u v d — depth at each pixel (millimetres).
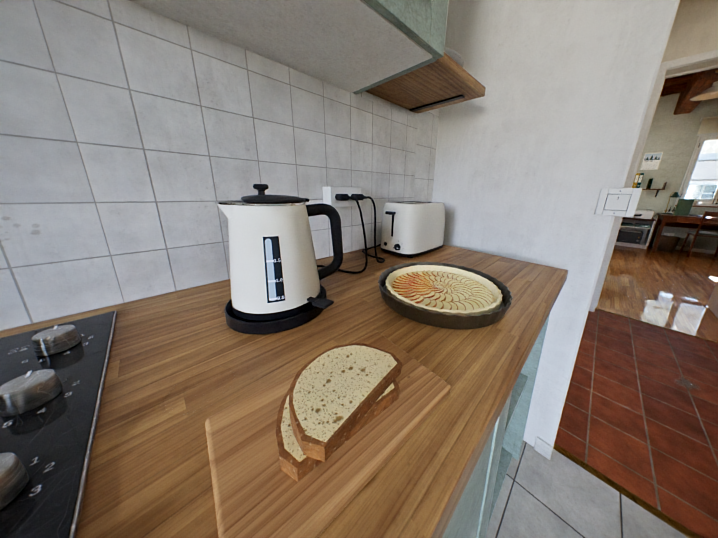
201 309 443
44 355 313
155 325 392
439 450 214
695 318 2193
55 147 376
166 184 472
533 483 927
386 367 253
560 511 852
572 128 789
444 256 827
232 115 527
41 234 381
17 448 208
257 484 176
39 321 397
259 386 277
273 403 240
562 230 850
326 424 192
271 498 169
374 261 752
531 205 904
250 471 184
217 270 563
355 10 399
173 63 449
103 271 435
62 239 396
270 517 160
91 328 372
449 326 393
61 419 232
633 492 915
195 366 306
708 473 989
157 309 441
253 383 281
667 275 3313
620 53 694
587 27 732
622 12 681
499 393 275
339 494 172
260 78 553
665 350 1734
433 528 167
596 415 1213
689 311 2319
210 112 499
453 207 1134
